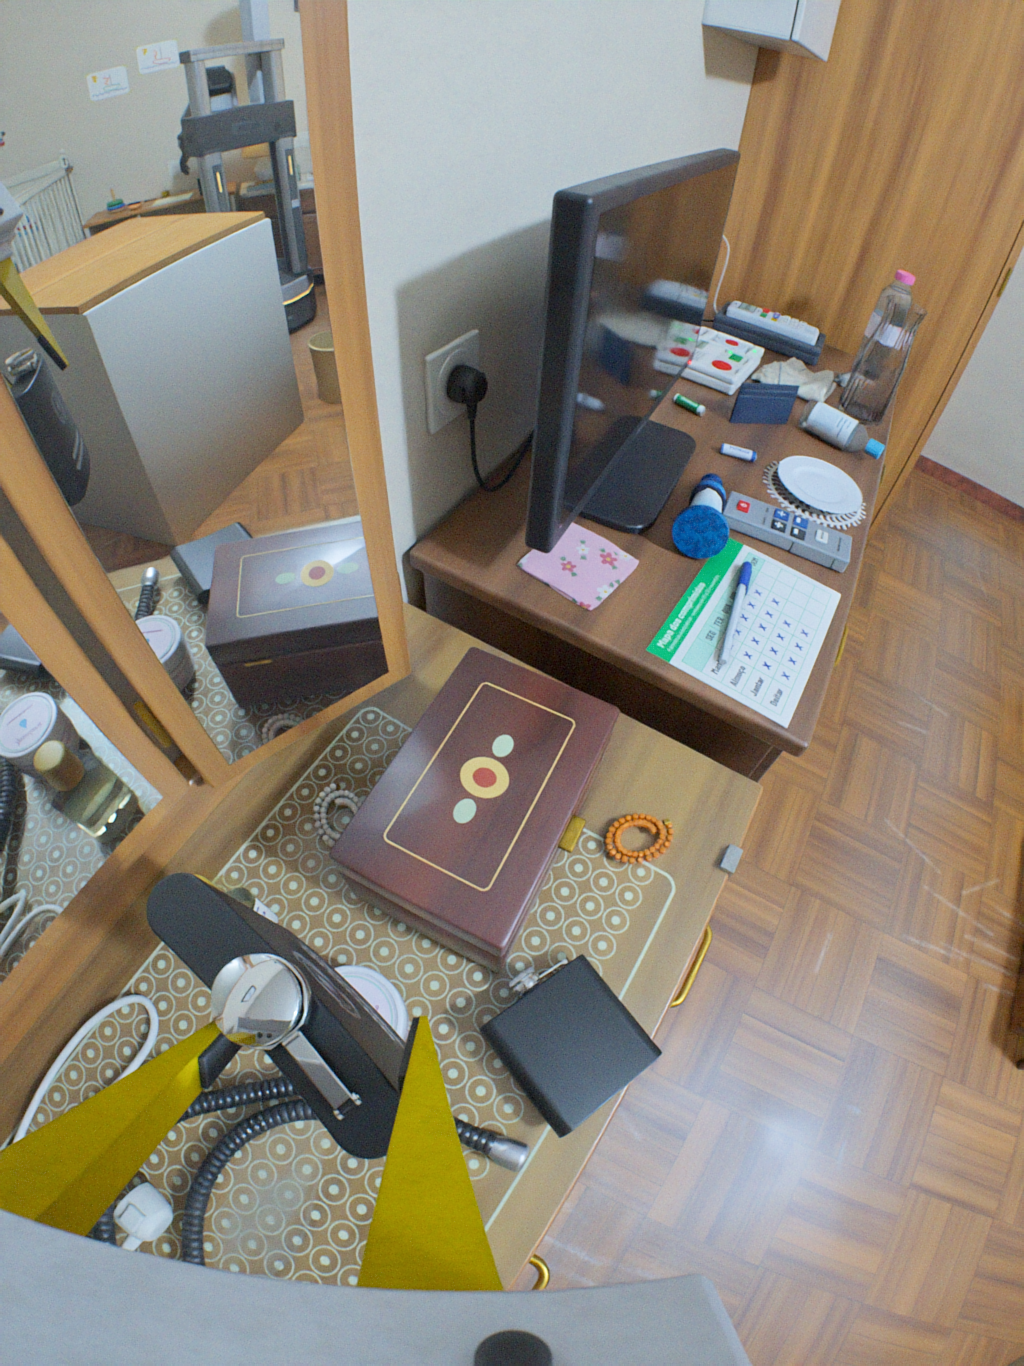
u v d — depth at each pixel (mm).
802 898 1200
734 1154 900
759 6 517
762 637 585
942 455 2168
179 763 457
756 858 1253
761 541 674
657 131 641
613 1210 843
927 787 1372
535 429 457
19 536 268
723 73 704
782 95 805
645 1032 393
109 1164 76
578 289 358
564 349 394
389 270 415
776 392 797
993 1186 815
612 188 332
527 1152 340
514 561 627
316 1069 125
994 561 1949
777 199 956
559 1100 354
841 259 976
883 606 1744
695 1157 899
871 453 786
